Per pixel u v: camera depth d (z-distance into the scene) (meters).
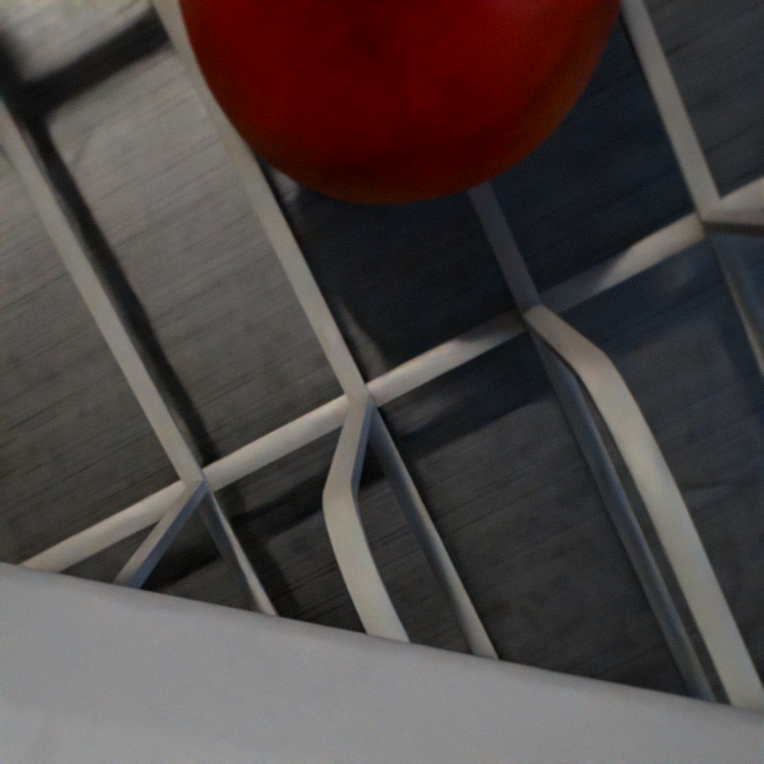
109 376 0.209
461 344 0.186
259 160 0.198
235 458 0.192
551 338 0.146
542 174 0.198
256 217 0.201
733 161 0.196
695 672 0.197
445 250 0.201
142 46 0.194
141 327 0.206
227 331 0.206
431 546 0.192
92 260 0.203
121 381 0.209
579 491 0.212
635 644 0.220
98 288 0.182
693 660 0.196
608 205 0.199
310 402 0.209
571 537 0.215
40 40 0.194
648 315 0.204
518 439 0.210
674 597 0.217
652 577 0.192
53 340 0.207
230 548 0.193
